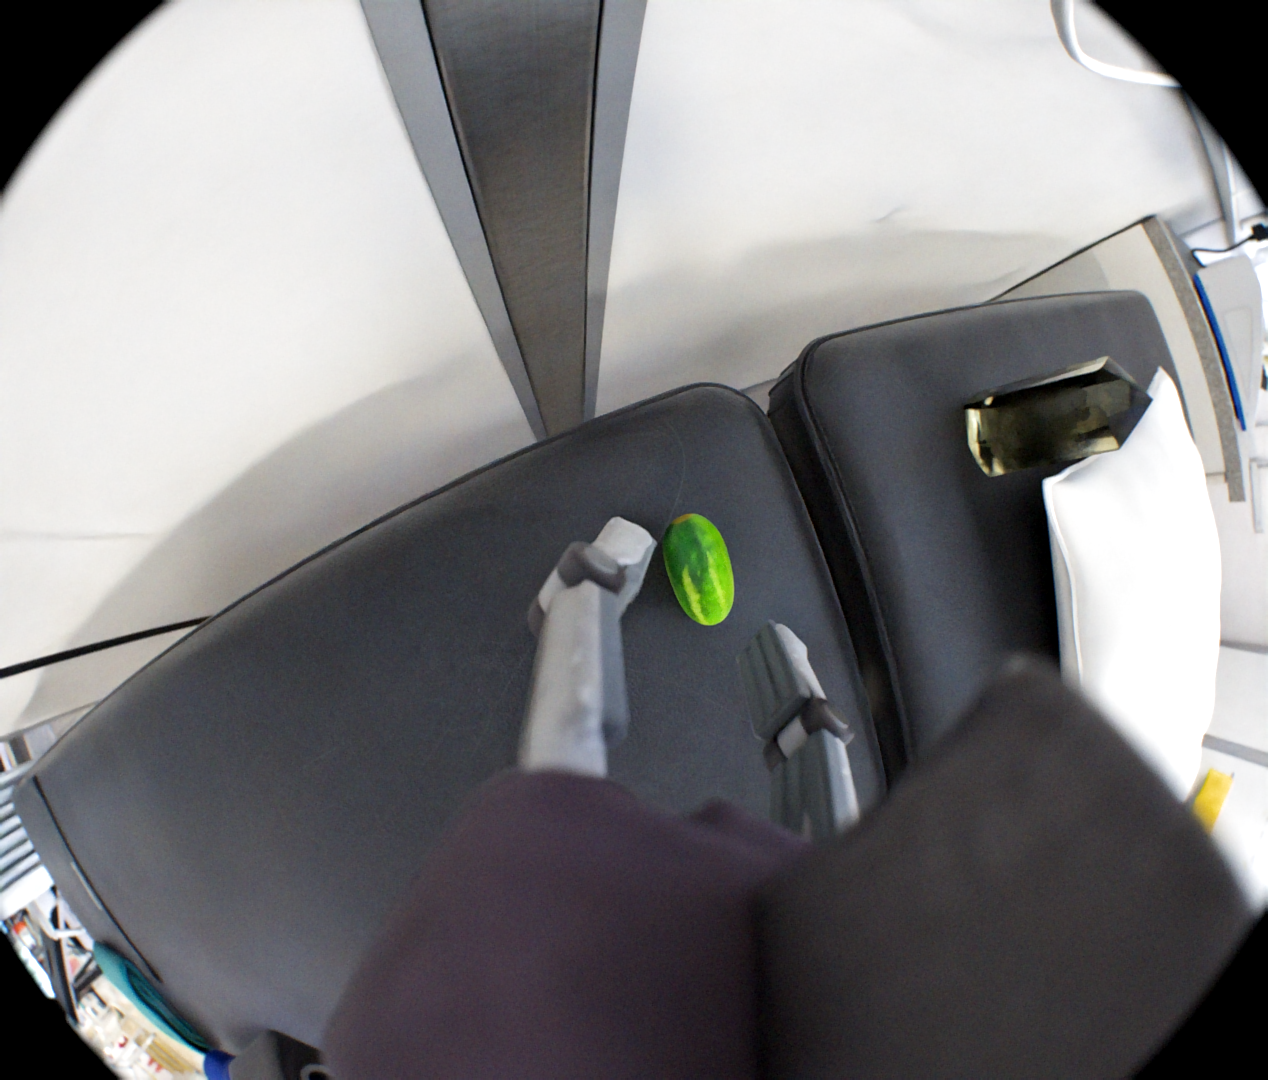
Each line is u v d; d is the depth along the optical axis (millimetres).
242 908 154
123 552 194
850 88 105
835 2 53
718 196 187
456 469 516
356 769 162
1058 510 134
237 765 155
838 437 173
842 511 184
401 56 54
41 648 160
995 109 96
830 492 191
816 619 182
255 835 157
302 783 159
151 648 443
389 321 189
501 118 95
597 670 51
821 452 181
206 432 170
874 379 168
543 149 118
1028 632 182
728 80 101
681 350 434
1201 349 185
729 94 110
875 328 178
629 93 100
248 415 186
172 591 326
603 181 150
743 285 319
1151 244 185
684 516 134
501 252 174
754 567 178
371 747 163
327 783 161
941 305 552
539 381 360
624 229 197
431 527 165
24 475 63
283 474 279
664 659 175
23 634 119
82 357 63
